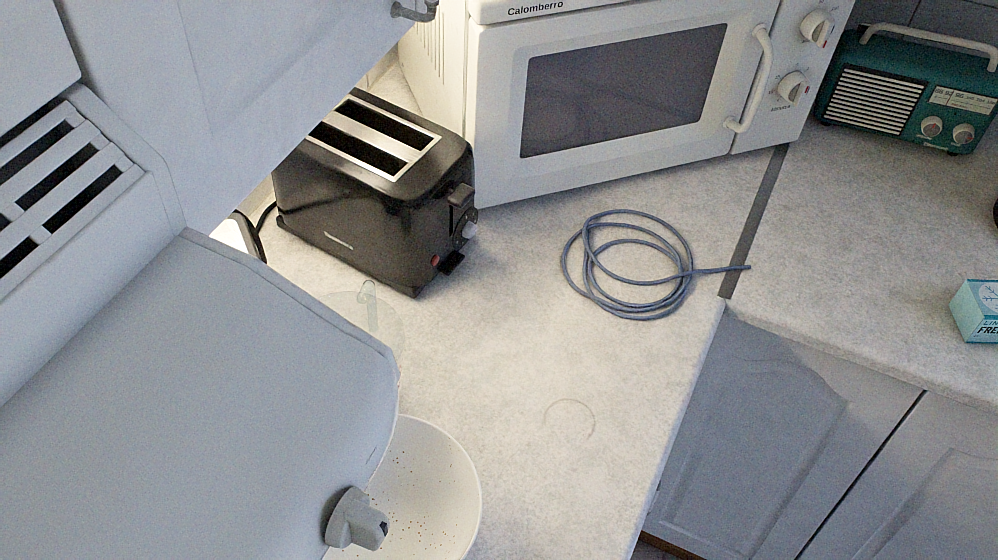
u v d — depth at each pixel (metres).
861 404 1.196
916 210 1.257
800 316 1.116
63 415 0.365
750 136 1.275
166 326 0.398
